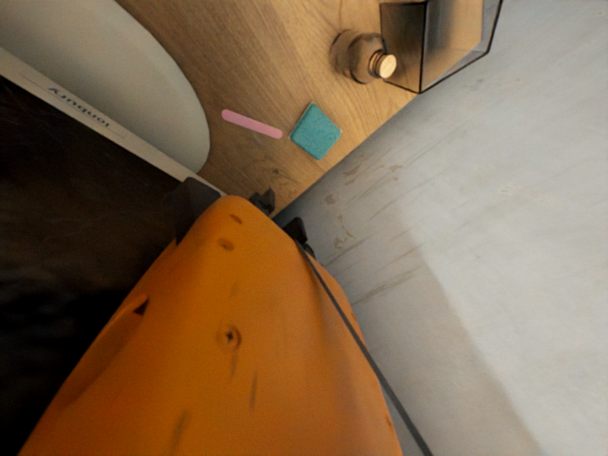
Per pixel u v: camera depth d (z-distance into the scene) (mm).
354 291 280
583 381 157
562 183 208
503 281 201
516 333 183
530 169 227
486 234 223
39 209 101
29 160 111
